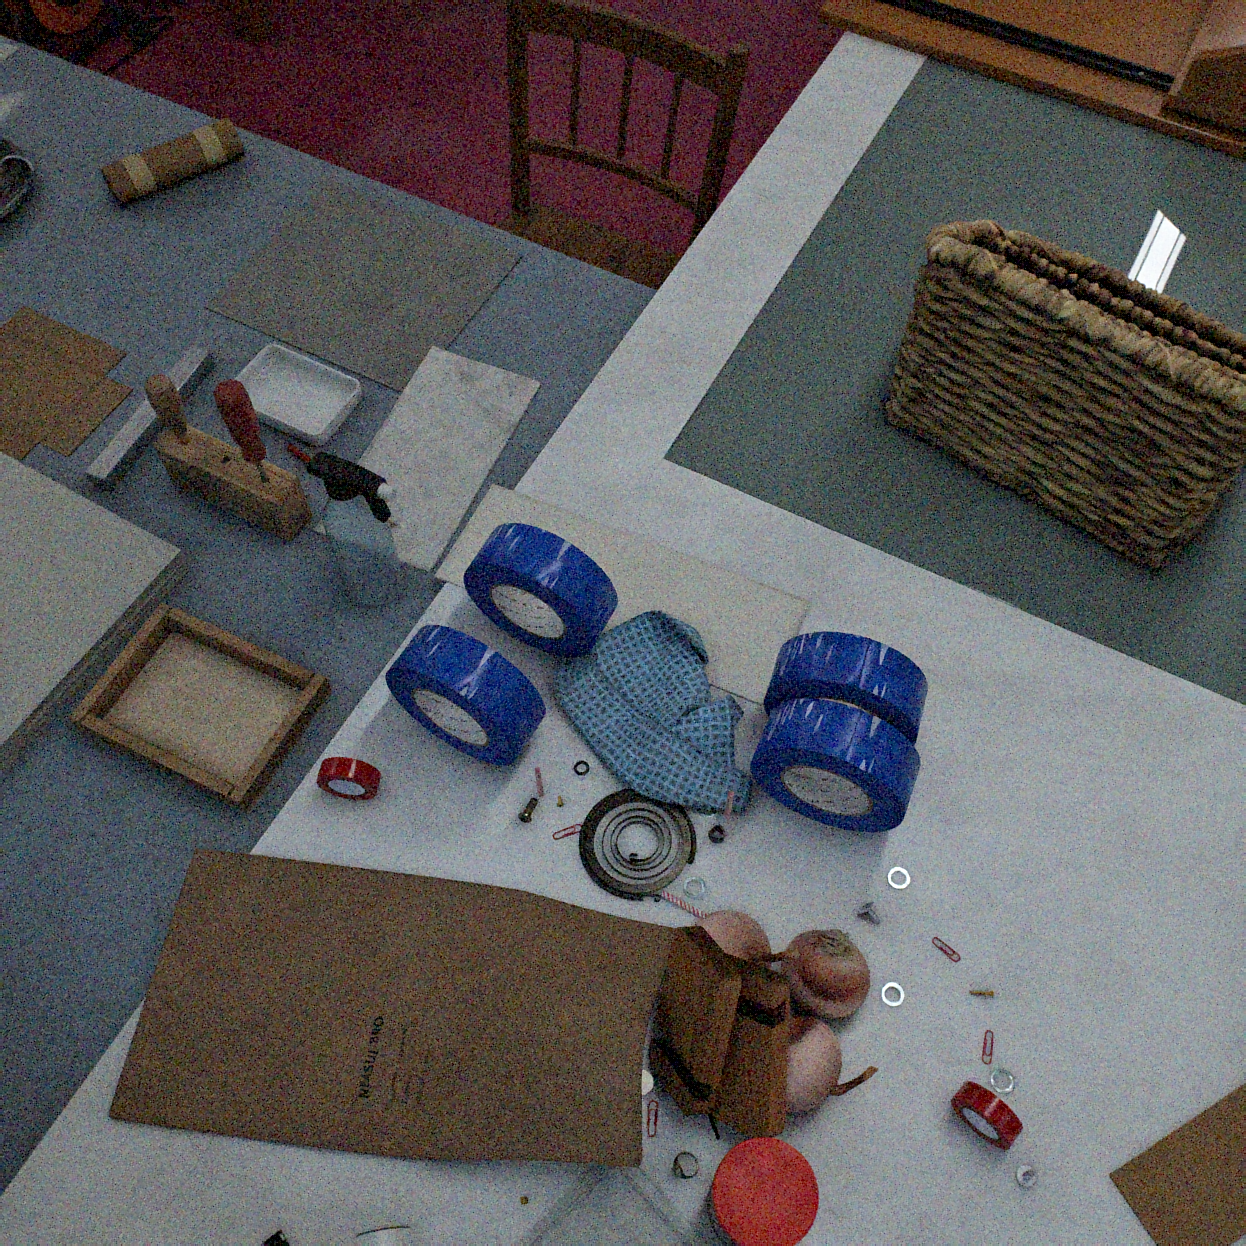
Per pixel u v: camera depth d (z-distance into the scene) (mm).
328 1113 1000
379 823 1131
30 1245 954
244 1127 994
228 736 1195
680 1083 972
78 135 1646
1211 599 1262
